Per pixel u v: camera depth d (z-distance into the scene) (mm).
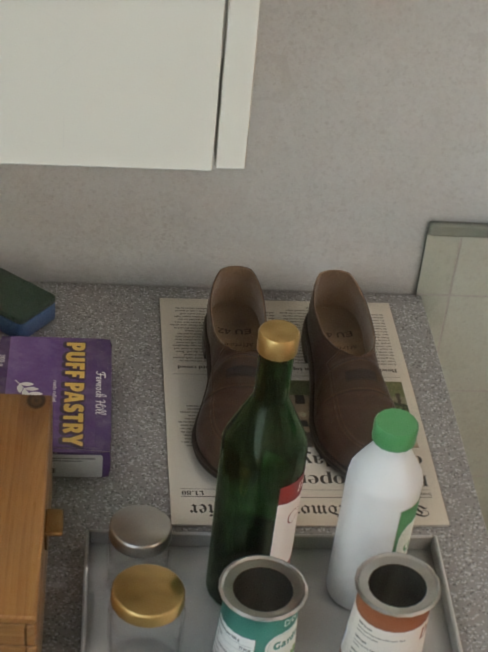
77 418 1378
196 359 1521
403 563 1125
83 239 1609
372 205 1583
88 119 781
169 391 1472
